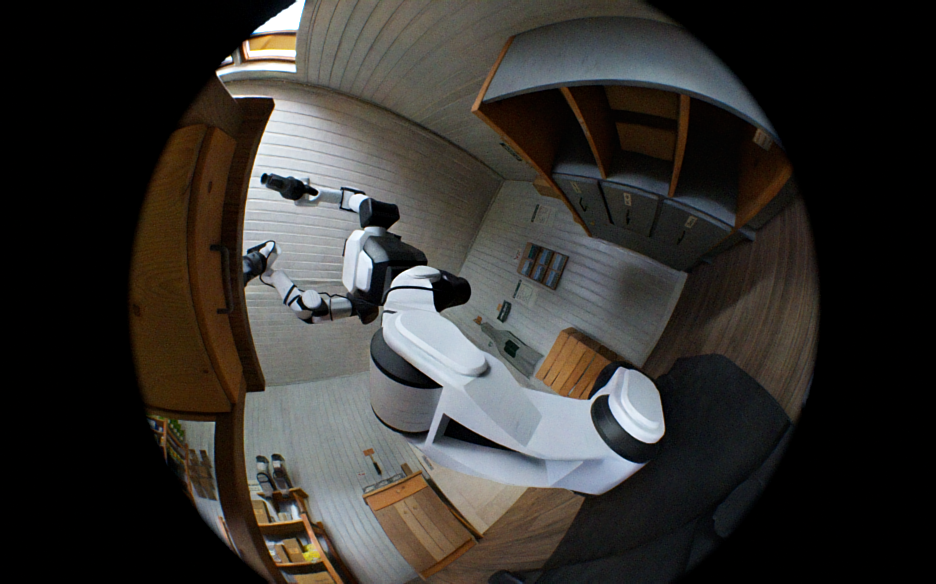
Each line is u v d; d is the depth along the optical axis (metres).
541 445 0.174
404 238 1.905
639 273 1.203
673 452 0.150
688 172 0.322
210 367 0.118
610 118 0.398
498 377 0.221
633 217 0.690
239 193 0.142
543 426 0.202
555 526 0.457
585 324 1.535
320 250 1.409
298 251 1.274
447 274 0.692
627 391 0.228
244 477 0.088
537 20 0.171
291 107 0.547
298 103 0.564
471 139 1.309
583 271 1.544
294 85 0.423
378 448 1.730
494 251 2.238
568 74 0.207
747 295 0.208
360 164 1.193
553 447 0.173
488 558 0.494
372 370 0.228
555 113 0.558
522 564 0.303
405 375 0.206
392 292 0.409
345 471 1.302
